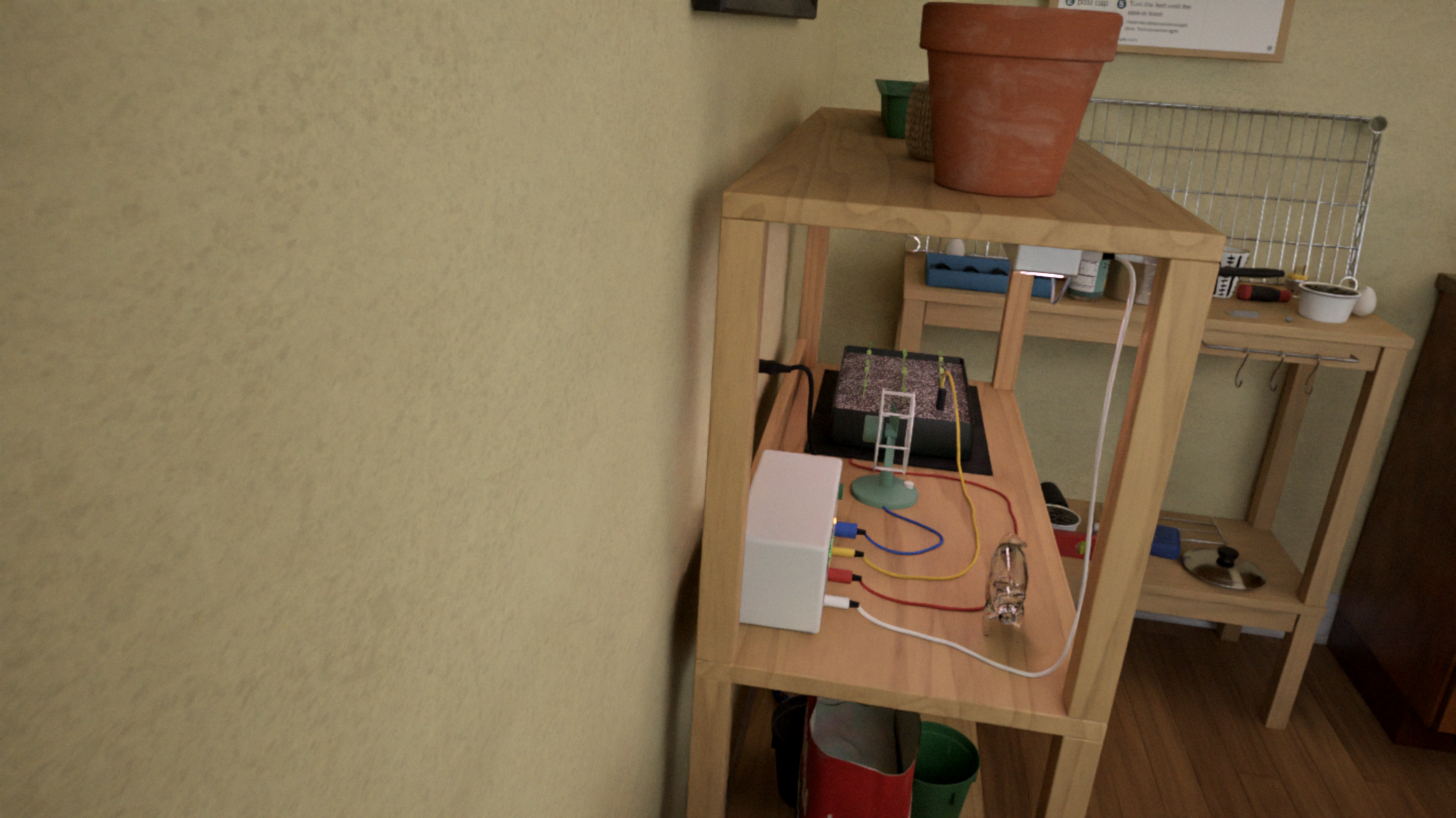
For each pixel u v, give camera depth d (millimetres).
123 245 207
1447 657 1915
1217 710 2135
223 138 234
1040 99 760
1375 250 2095
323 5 267
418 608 372
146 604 226
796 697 1464
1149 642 2362
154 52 209
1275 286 2099
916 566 1080
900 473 1298
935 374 1535
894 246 2270
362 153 295
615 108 551
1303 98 2020
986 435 1442
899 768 1186
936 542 1133
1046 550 1130
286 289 265
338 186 284
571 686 603
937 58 790
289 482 278
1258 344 1829
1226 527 2282
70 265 194
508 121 402
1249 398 2248
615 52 538
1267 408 2249
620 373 631
